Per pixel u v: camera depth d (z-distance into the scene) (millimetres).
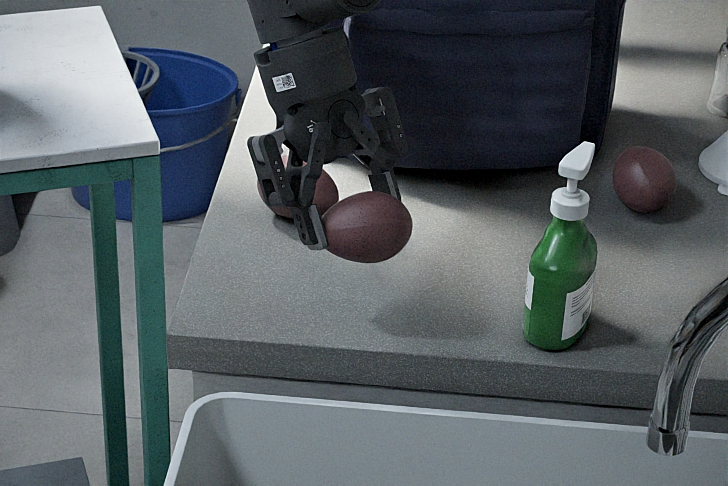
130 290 3078
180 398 2810
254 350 1424
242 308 1458
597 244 1566
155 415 1826
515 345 1425
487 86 1585
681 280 1519
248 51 3404
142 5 3372
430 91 1583
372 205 1354
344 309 1462
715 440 1393
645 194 1580
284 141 1351
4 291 3062
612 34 1626
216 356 1431
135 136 1657
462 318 1456
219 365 1435
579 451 1411
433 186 1647
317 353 1419
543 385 1414
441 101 1588
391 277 1507
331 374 1429
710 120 1785
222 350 1427
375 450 1429
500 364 1407
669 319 1465
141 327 1761
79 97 1723
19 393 2807
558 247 1380
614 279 1517
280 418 1423
